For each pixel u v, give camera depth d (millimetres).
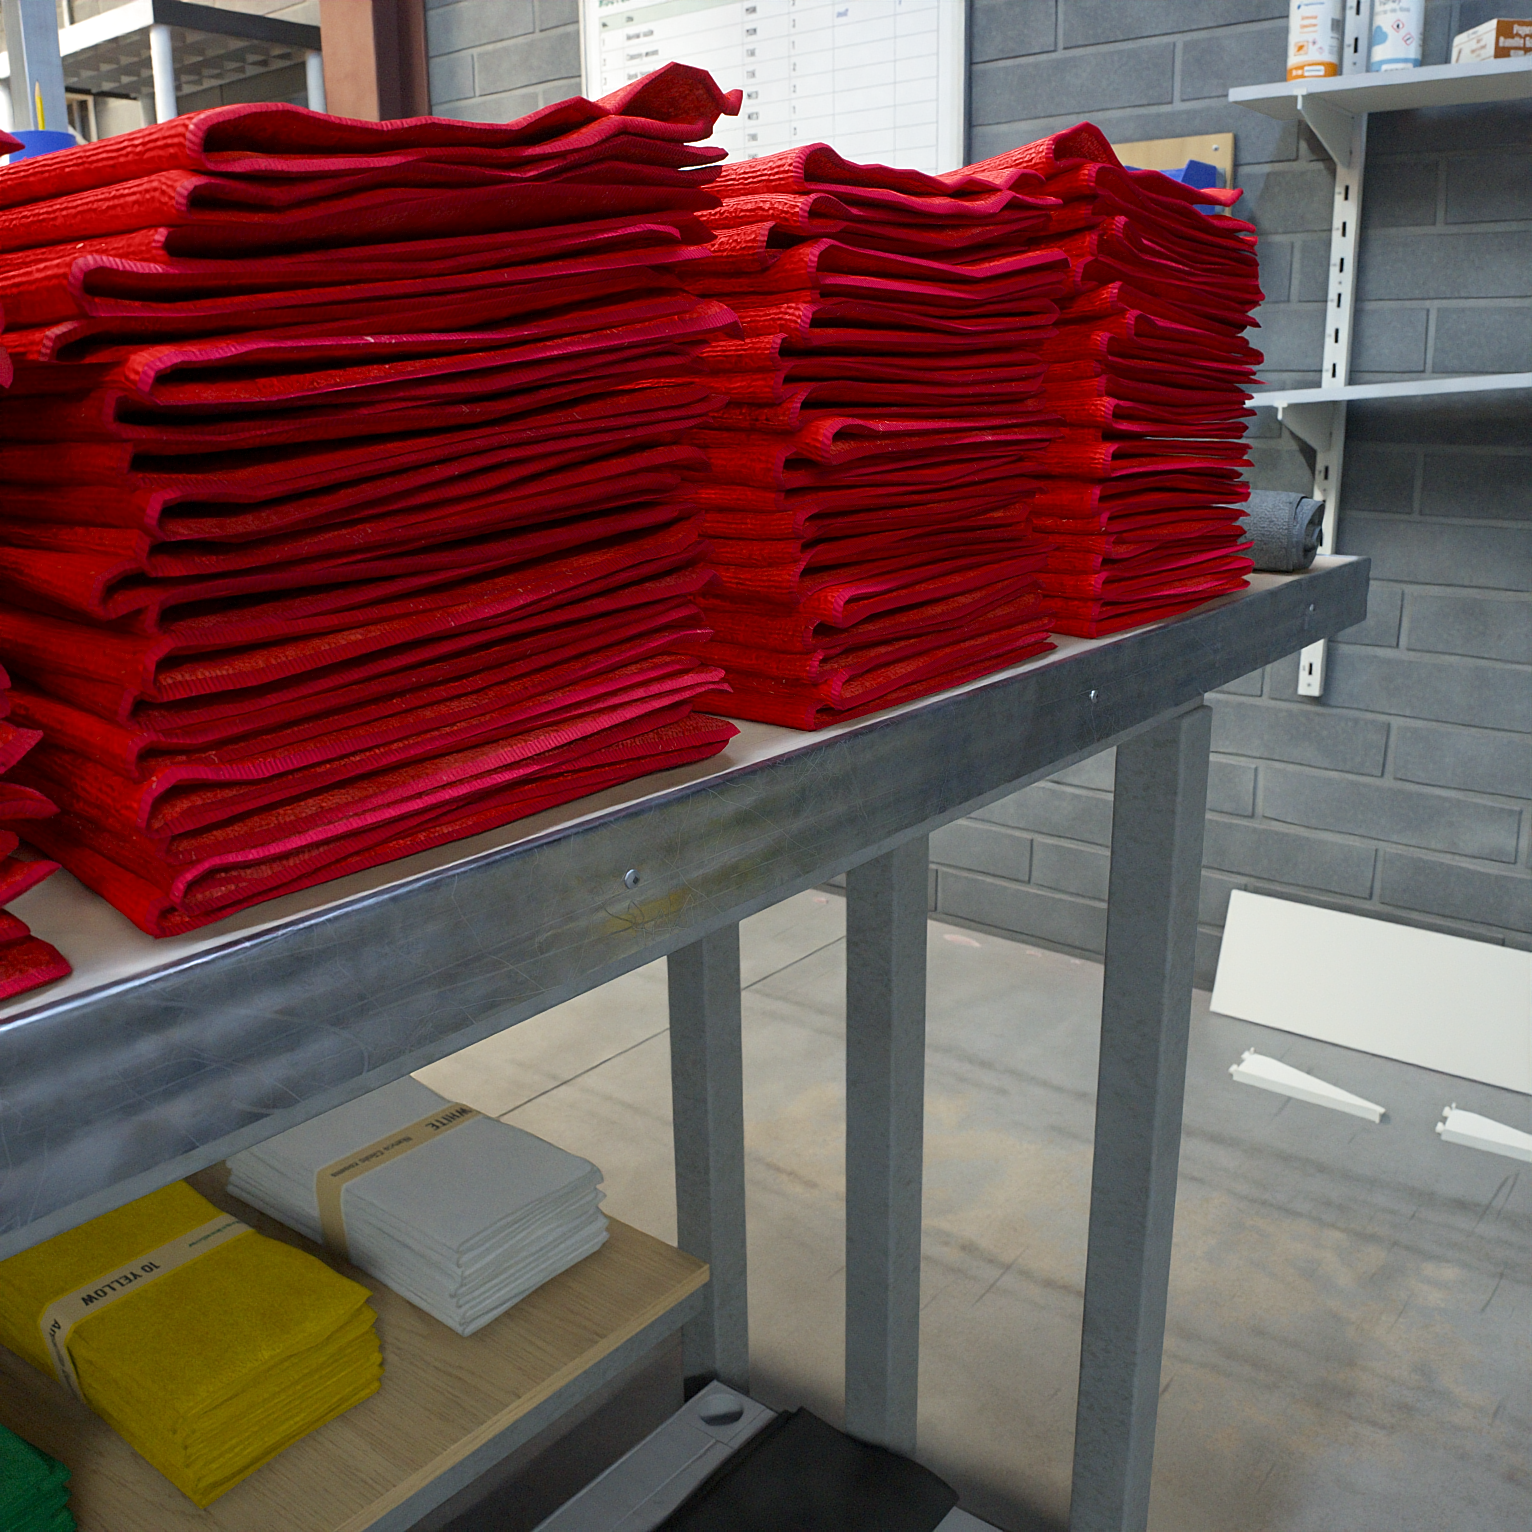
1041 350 660
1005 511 619
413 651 373
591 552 434
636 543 443
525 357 374
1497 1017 2096
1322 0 1854
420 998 360
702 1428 1283
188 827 317
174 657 338
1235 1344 1548
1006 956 2607
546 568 415
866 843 512
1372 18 1939
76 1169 292
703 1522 1163
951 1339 1568
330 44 3104
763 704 515
